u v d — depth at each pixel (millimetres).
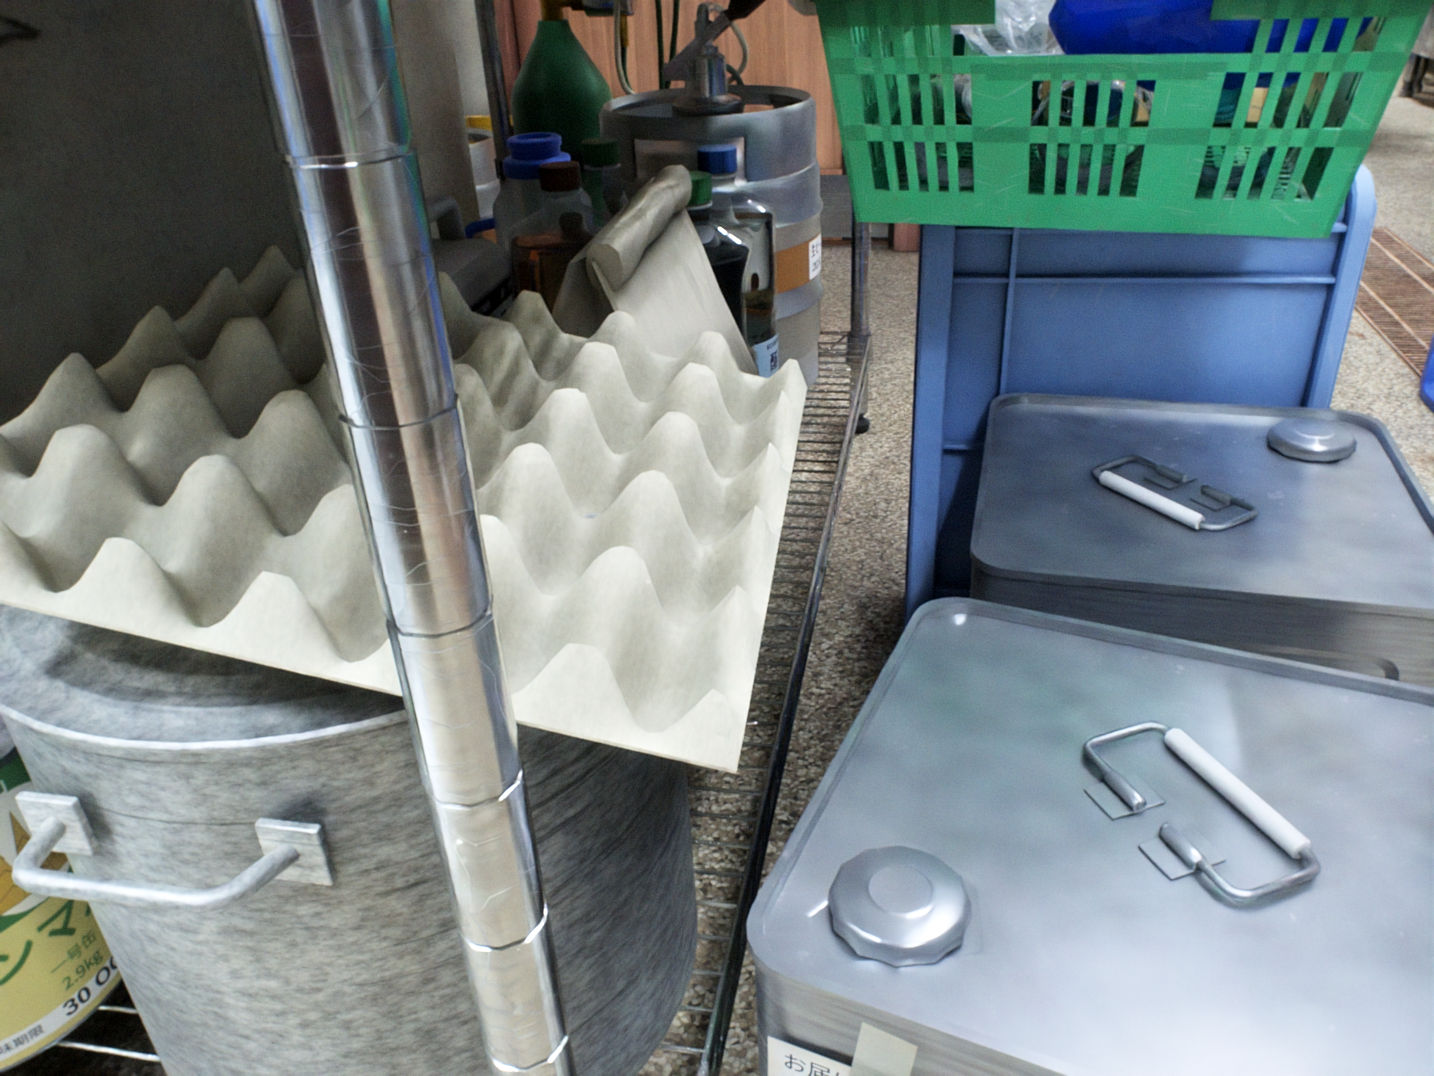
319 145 196
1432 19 3368
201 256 978
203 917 417
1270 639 543
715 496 487
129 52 880
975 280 729
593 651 336
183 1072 495
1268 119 525
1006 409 750
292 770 381
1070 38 545
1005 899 384
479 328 589
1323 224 546
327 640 349
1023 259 726
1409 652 528
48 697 396
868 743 458
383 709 379
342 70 192
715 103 1191
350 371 218
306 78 191
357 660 379
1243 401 750
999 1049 327
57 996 579
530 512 425
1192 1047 332
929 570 838
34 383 805
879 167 663
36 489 383
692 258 808
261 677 391
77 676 402
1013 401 755
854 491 1401
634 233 662
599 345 530
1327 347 712
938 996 351
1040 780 434
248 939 420
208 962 432
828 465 1469
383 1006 442
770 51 2255
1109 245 714
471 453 482
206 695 388
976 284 739
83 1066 734
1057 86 546
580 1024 500
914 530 824
